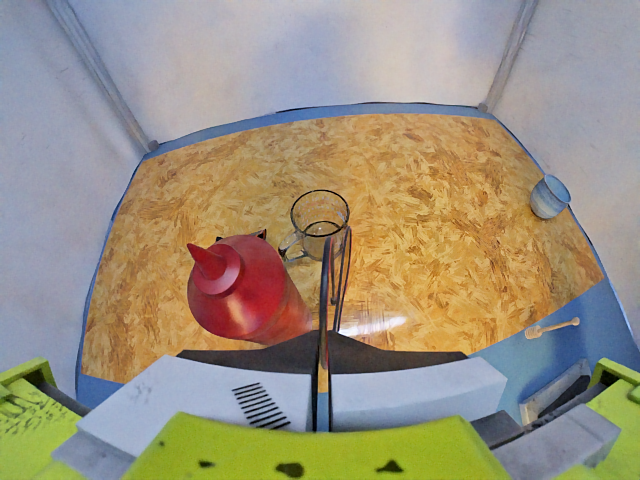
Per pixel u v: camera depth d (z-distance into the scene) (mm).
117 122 423
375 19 397
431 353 53
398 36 438
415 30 417
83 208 332
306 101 600
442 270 337
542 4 247
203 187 454
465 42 433
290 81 537
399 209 402
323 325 90
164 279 342
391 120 564
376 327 298
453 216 391
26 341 152
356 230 381
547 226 373
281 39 423
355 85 566
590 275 300
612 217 275
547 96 379
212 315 125
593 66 215
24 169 173
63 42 185
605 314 251
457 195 418
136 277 343
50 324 206
